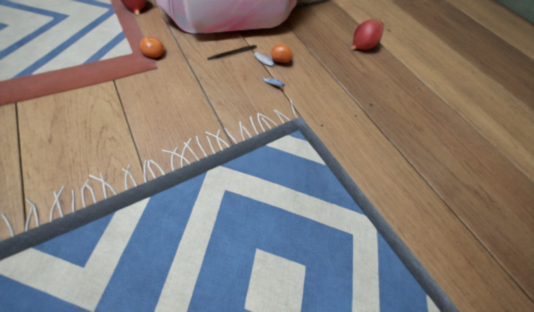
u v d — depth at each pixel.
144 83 0.610
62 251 0.403
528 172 0.586
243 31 0.755
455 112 0.666
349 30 0.812
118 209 0.446
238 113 0.591
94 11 0.724
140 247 0.418
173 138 0.539
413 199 0.520
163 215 0.448
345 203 0.494
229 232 0.444
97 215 0.437
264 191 0.490
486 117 0.666
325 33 0.791
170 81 0.622
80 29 0.679
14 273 0.382
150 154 0.514
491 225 0.507
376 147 0.580
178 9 0.665
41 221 0.428
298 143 0.557
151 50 0.629
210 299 0.389
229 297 0.393
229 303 0.389
